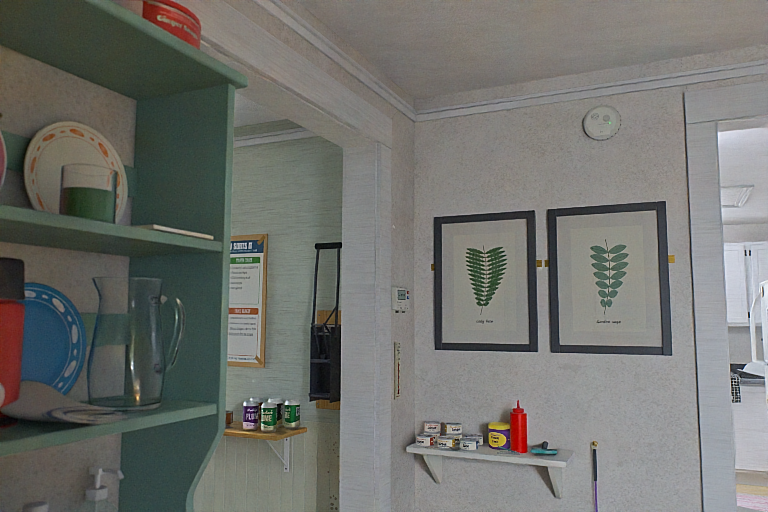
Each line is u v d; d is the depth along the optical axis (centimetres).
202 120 119.4
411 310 255.9
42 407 85.7
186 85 118.7
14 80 104.2
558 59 226.8
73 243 102.6
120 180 119.4
